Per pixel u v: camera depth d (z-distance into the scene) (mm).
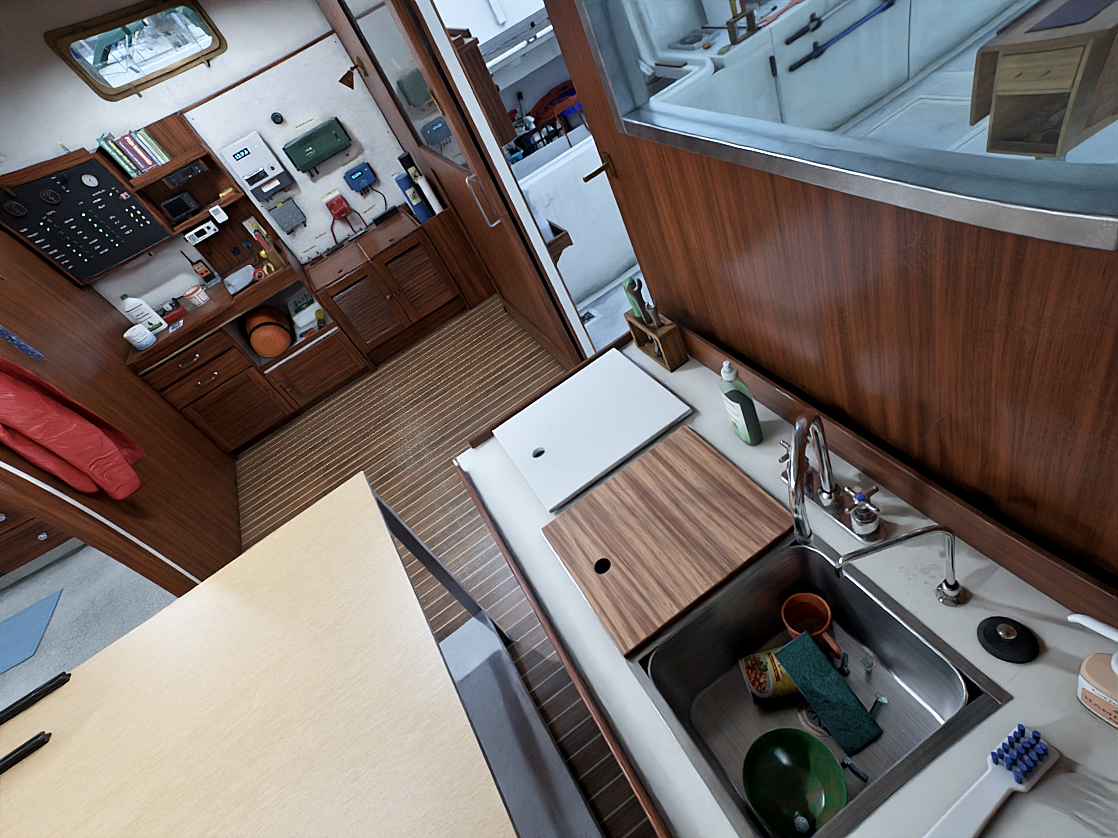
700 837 869
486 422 3199
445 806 1008
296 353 3740
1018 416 824
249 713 1286
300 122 3647
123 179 3369
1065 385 738
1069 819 780
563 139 3972
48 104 3286
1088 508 828
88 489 2394
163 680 1446
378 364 4038
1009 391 810
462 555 2629
